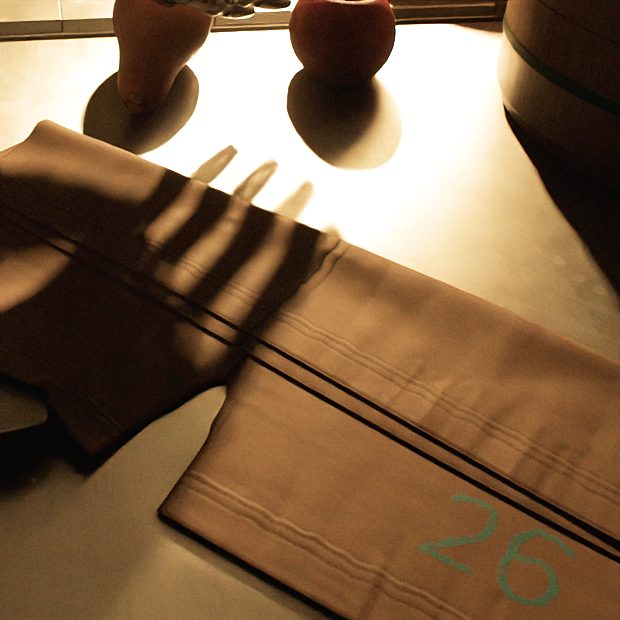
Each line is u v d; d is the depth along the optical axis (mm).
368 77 602
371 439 341
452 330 389
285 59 645
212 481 323
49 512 314
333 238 440
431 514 312
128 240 446
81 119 563
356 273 420
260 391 362
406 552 299
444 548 300
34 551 300
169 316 401
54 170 501
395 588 287
